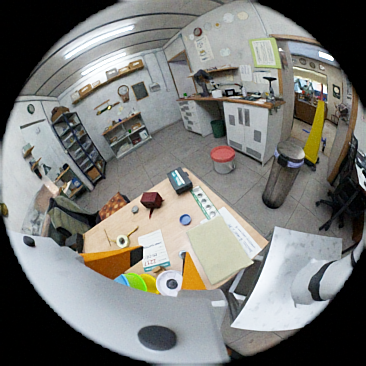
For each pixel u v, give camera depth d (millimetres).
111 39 658
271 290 177
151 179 1886
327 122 1892
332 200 680
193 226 396
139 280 220
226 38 849
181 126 3296
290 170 651
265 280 212
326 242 170
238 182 1403
